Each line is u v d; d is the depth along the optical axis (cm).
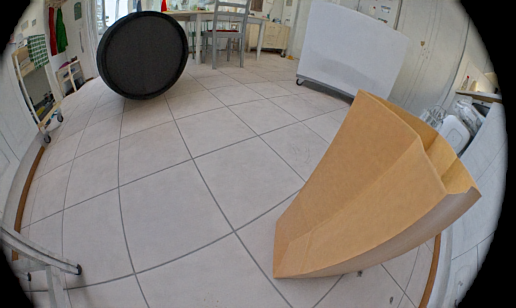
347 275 30.8
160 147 63.4
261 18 167.7
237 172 58.2
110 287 20.7
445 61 50.9
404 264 28.0
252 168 60.4
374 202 11.8
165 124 76.1
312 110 105.8
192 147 65.5
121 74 63.8
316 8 86.0
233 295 28.1
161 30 64.9
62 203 32.0
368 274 29.5
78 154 52.2
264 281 31.5
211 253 36.1
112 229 33.9
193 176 54.6
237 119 84.7
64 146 53.7
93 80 158.4
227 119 83.9
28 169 27.8
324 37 101.0
